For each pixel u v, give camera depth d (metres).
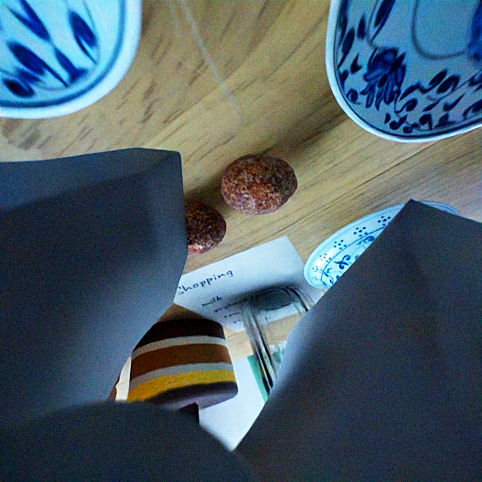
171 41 0.081
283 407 0.056
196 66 0.086
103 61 0.066
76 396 0.061
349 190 0.149
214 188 0.127
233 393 0.201
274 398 0.071
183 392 0.179
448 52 0.094
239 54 0.086
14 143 0.093
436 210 0.057
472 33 0.070
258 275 0.200
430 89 0.099
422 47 0.091
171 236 0.079
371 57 0.085
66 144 0.096
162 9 0.078
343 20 0.074
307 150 0.121
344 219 0.168
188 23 0.080
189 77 0.087
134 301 0.073
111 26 0.064
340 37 0.075
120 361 0.081
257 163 0.098
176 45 0.082
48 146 0.095
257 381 0.729
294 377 0.064
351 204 0.158
